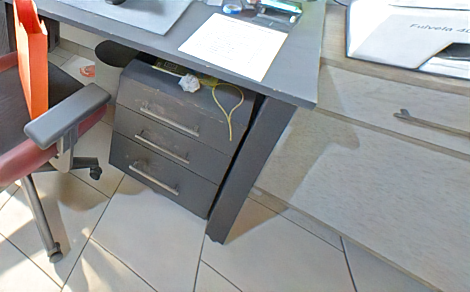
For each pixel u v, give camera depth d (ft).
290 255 3.950
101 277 3.589
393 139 3.262
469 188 3.248
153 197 4.332
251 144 3.022
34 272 3.606
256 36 3.200
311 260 3.955
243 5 3.736
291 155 3.812
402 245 3.737
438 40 2.865
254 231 4.086
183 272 3.678
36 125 2.458
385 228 3.723
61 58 6.895
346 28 3.559
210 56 2.887
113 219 4.074
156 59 3.835
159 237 3.933
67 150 2.833
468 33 2.804
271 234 4.086
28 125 2.459
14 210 4.131
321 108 3.404
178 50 2.957
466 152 3.121
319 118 3.454
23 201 4.228
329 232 4.217
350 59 3.152
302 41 3.147
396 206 3.561
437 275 3.741
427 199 3.415
